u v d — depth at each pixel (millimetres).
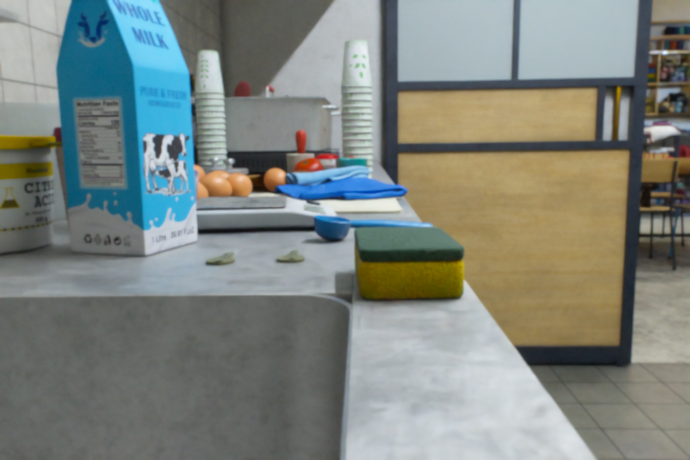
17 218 543
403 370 259
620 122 2573
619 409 2251
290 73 2573
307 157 1372
